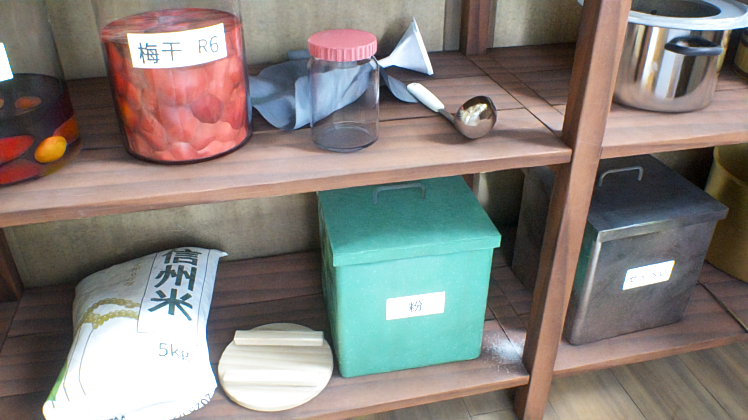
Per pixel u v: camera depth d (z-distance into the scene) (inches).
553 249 36.32
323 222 39.82
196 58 28.56
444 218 38.93
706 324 45.80
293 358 42.15
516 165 32.43
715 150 51.93
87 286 44.25
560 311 38.81
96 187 29.26
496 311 47.16
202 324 40.09
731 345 50.82
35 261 48.80
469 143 33.35
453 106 37.72
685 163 59.21
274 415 38.74
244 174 30.35
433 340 41.01
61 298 48.40
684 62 35.20
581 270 41.22
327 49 29.65
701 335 44.79
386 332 39.81
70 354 36.14
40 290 49.23
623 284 41.89
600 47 29.84
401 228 37.95
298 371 40.25
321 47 29.79
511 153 32.33
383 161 31.54
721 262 51.03
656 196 42.10
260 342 43.00
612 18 29.18
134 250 50.35
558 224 35.37
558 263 36.62
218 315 46.77
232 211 50.59
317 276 50.92
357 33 31.66
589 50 30.14
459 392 40.77
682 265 42.68
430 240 36.85
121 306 38.25
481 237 37.14
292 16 43.70
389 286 37.88
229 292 49.13
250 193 29.70
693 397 46.14
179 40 27.83
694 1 39.40
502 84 41.01
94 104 38.13
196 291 42.03
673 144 34.16
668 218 39.70
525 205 47.55
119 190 29.01
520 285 49.88
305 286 49.80
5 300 47.91
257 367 41.43
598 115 31.85
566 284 37.69
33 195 28.61
